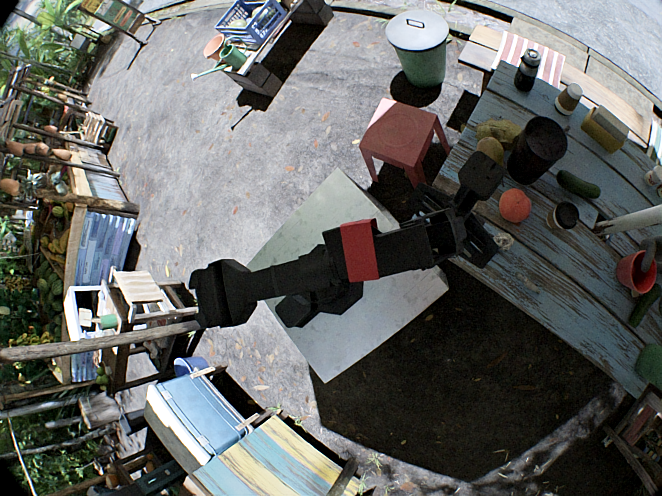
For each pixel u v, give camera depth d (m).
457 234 0.293
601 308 0.489
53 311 1.919
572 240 0.539
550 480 0.918
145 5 3.909
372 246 0.287
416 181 1.131
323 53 1.689
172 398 1.245
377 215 0.751
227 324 0.373
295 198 1.680
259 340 1.731
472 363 1.240
